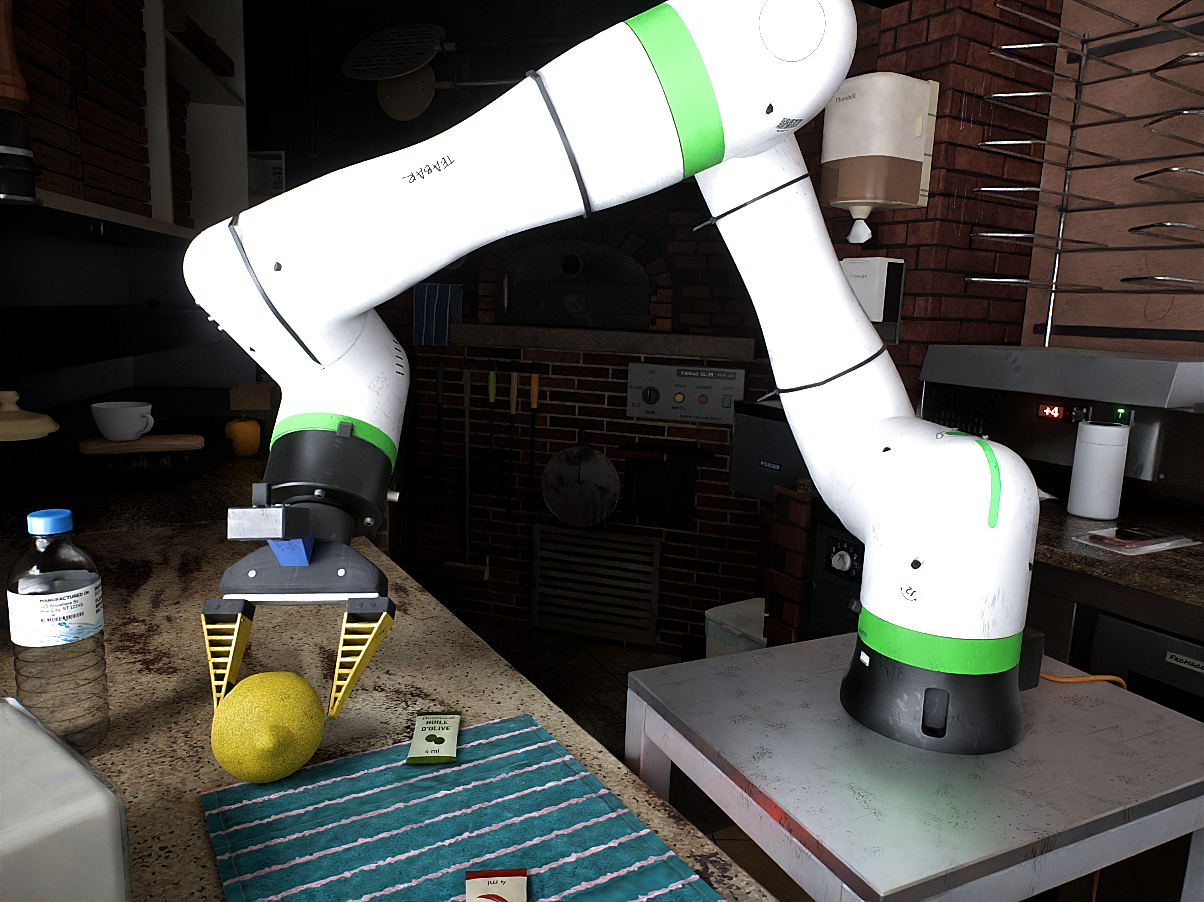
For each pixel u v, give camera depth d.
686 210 2.784
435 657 0.807
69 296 2.394
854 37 0.618
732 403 2.755
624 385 2.937
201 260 0.609
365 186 0.610
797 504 1.883
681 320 2.836
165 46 2.017
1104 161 2.050
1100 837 0.613
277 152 3.089
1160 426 1.547
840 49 0.608
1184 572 1.258
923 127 1.959
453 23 2.687
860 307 0.849
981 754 0.684
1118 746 0.706
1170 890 1.269
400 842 0.525
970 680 0.683
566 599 3.229
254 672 0.760
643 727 0.791
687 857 0.528
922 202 2.006
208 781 0.589
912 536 0.683
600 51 0.601
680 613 3.002
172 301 2.852
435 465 3.229
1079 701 0.788
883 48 2.104
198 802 0.564
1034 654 0.768
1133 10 1.975
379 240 0.612
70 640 0.586
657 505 2.946
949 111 1.960
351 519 0.685
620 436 2.969
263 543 1.151
